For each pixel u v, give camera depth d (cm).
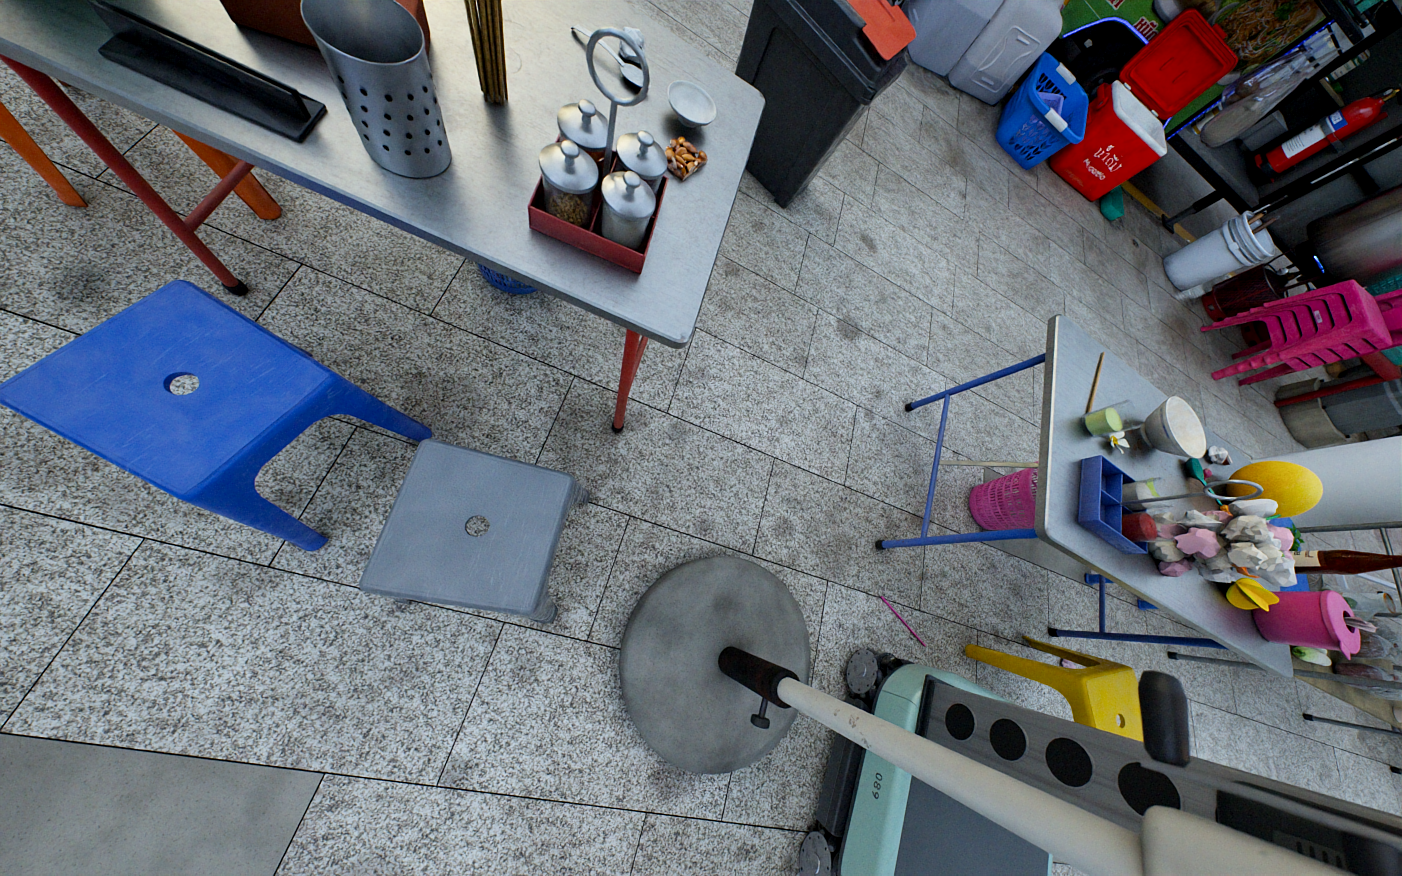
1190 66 206.9
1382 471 158.8
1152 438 97.5
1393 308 215.3
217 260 76.0
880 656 105.1
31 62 40.8
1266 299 251.8
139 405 52.7
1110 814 57.1
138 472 51.1
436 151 49.3
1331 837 41.5
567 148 47.0
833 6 100.5
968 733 78.5
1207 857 23.0
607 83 65.2
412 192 50.0
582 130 50.8
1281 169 242.3
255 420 56.4
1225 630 93.3
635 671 84.7
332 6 40.3
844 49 105.3
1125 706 107.6
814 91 116.4
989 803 34.4
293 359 59.7
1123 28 220.0
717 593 94.1
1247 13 190.7
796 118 124.2
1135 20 202.0
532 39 61.9
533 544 65.5
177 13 45.2
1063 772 63.6
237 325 58.2
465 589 60.7
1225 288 264.4
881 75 109.3
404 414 84.0
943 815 84.7
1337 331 212.8
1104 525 80.4
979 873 84.5
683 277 61.6
